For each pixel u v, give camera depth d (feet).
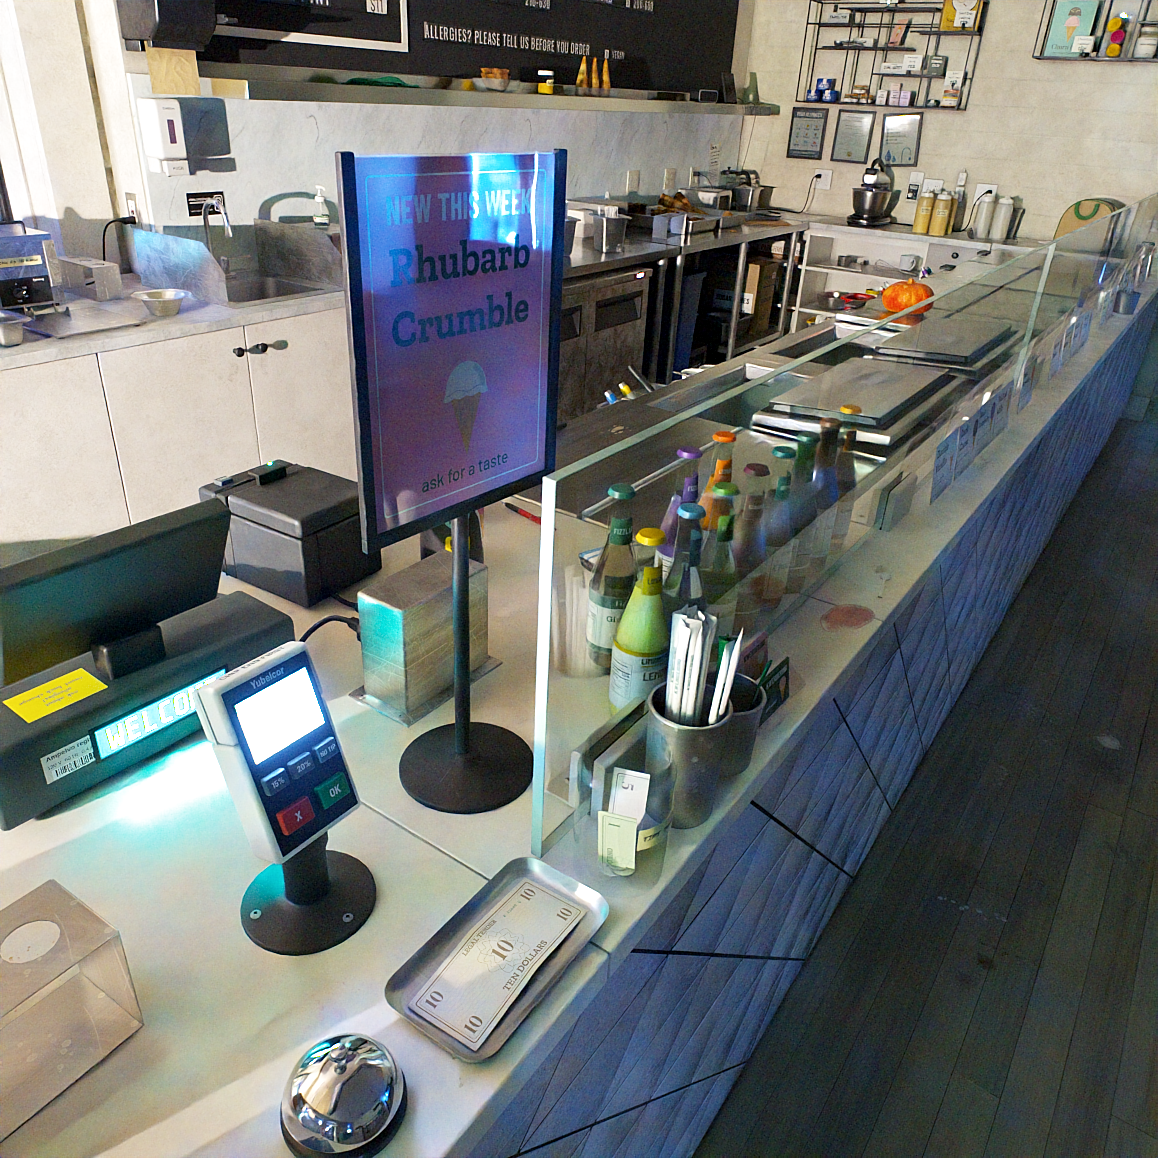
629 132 16.400
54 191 9.393
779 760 3.305
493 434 2.603
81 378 7.705
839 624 4.048
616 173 16.457
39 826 2.744
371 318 2.132
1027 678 9.238
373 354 2.171
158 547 2.851
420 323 2.253
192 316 8.589
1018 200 17.272
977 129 17.240
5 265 8.185
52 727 2.717
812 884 5.138
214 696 2.126
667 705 2.782
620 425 6.503
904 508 5.093
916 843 7.078
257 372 9.131
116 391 7.991
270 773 2.230
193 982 2.299
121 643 2.916
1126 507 13.483
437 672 3.359
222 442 9.045
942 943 6.236
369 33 11.344
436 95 11.244
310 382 9.718
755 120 19.542
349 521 3.980
